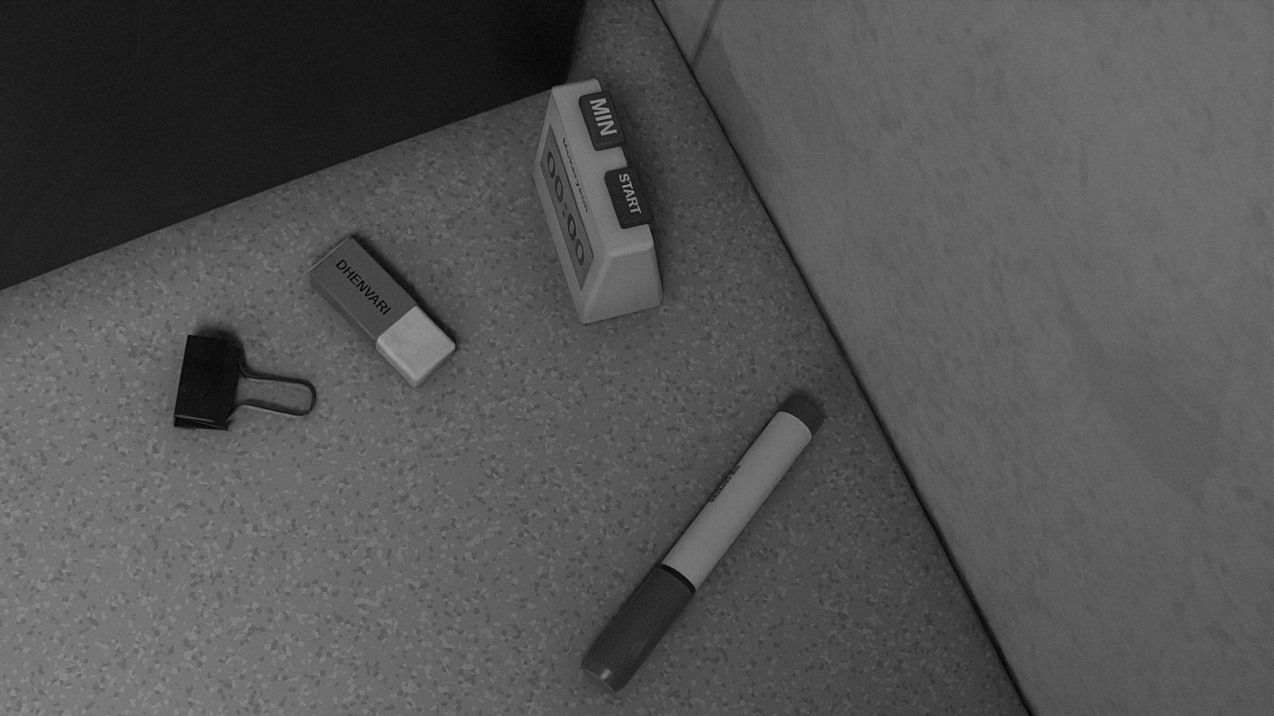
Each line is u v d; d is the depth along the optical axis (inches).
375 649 22.13
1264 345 15.55
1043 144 17.96
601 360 24.25
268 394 23.15
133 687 21.33
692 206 25.43
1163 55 15.35
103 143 20.21
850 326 24.71
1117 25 15.85
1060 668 22.30
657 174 25.52
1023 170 18.55
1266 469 16.23
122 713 21.17
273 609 22.07
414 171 24.80
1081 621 21.23
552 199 24.13
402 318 23.44
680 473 23.84
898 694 23.22
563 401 23.91
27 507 21.91
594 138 22.27
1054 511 20.86
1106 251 17.58
